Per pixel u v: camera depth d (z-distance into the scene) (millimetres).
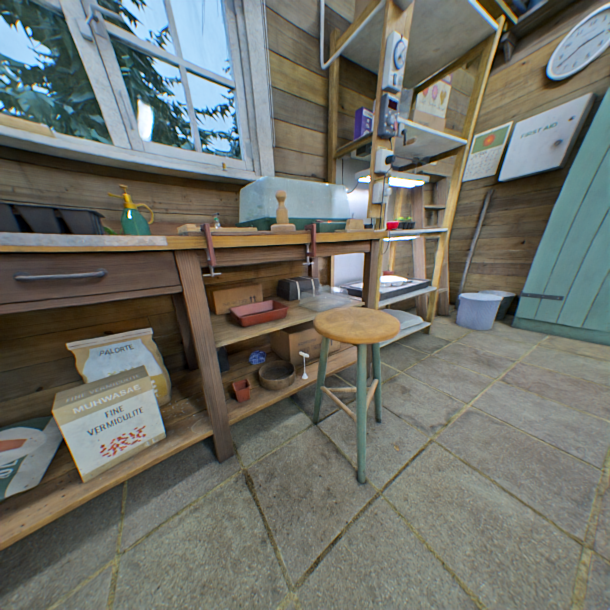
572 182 1656
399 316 1924
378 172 1122
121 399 715
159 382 960
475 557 657
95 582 657
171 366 1246
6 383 943
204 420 895
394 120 1041
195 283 684
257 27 1101
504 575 634
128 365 888
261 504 768
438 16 1225
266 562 648
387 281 1666
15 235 467
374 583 610
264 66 1146
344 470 858
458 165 1555
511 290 2286
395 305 2390
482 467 872
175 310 1119
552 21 1915
